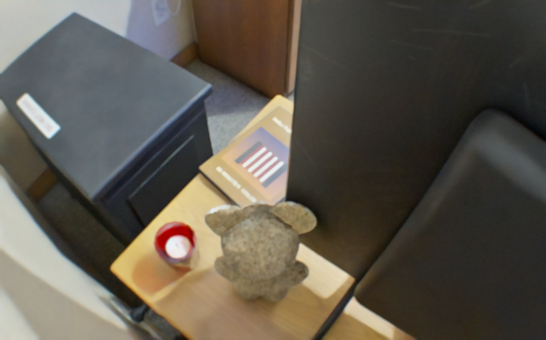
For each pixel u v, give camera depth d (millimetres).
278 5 1109
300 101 304
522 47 153
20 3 785
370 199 337
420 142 251
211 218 423
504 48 162
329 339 503
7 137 988
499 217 193
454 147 233
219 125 1414
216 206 616
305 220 424
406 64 215
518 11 141
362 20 212
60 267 502
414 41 200
